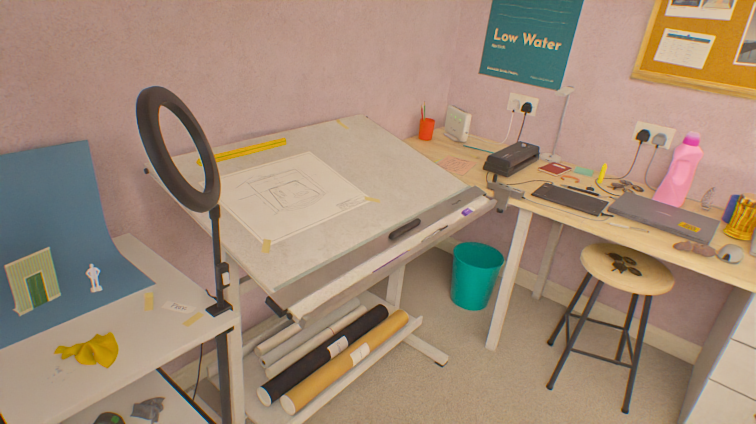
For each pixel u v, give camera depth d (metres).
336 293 1.120
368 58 1.956
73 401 0.849
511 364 2.042
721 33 1.747
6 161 1.066
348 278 1.171
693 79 1.813
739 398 1.509
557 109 2.212
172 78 1.338
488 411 1.806
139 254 1.281
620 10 1.939
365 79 1.987
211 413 1.644
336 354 1.730
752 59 1.712
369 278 1.173
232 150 1.434
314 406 1.524
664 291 1.652
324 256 1.209
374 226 1.369
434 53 2.321
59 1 1.071
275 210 1.297
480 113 2.467
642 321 1.733
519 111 2.322
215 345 1.841
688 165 1.777
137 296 1.124
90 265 1.099
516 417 1.792
